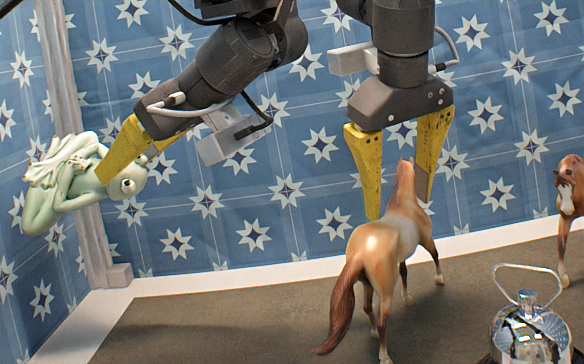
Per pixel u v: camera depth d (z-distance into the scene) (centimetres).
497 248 60.3
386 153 67.8
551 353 25.9
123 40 70.2
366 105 46.9
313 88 68.6
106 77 70.2
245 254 68.3
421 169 53.6
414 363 42.1
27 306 52.5
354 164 67.9
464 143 67.3
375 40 47.3
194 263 68.6
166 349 50.0
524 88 67.1
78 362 49.2
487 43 67.6
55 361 49.7
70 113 67.4
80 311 60.5
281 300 57.5
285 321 52.8
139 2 70.3
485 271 55.5
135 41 70.1
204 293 61.8
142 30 70.1
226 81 45.0
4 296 49.3
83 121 70.2
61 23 69.7
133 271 69.0
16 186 56.1
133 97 69.9
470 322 46.5
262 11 50.2
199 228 68.8
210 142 43.5
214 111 47.1
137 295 63.6
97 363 48.5
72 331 55.7
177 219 69.0
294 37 50.4
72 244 64.9
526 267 28.8
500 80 67.3
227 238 68.5
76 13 70.7
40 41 67.9
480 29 67.7
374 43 47.6
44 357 50.6
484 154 67.1
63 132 67.5
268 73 69.0
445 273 57.0
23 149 59.1
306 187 68.2
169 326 54.6
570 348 26.5
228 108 48.2
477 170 67.0
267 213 68.3
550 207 66.3
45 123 65.3
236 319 54.5
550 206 66.3
